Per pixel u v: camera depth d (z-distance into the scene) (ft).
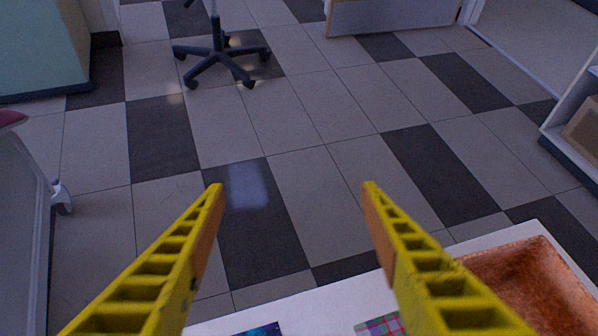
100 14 7.125
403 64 7.764
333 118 6.474
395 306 1.781
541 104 7.106
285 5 9.324
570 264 1.978
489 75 7.680
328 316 1.734
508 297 1.798
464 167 5.851
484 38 8.737
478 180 5.682
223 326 1.678
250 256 4.631
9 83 5.866
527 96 7.257
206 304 4.200
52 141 5.770
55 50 5.745
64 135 5.872
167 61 7.394
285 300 1.775
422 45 8.347
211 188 0.504
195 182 5.370
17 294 3.069
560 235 5.072
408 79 7.402
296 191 5.357
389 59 7.867
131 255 4.550
